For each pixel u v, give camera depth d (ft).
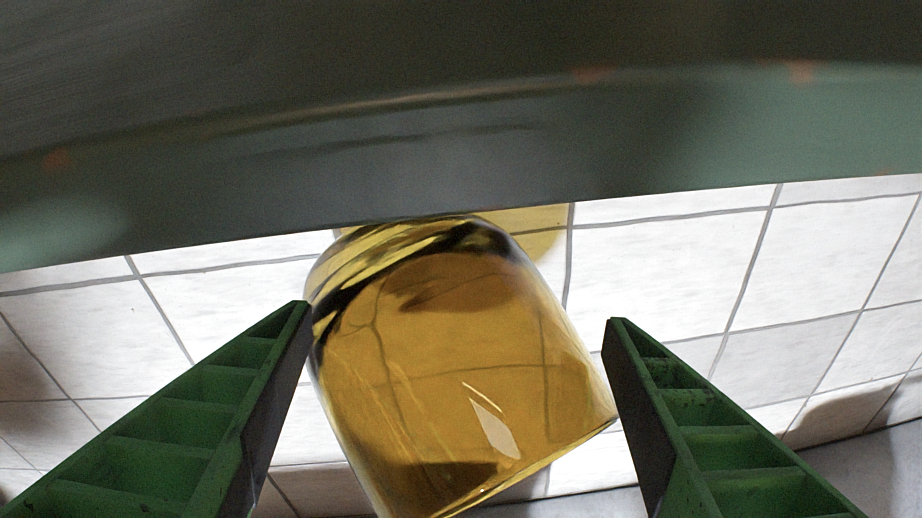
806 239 1.010
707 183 0.322
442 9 0.324
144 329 1.043
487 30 0.305
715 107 0.287
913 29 0.303
